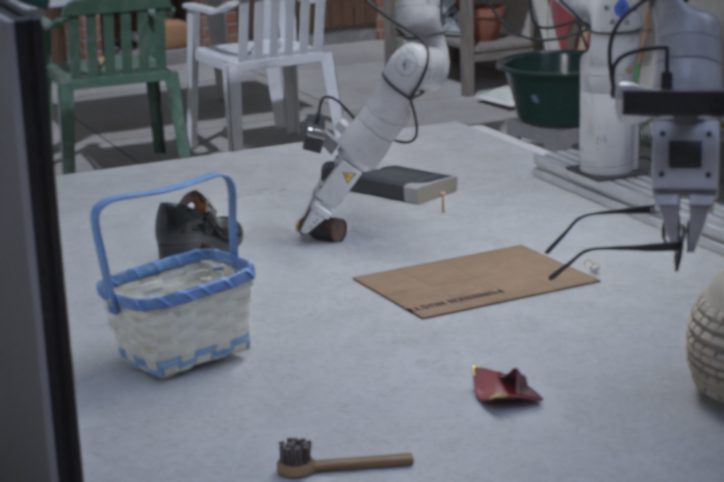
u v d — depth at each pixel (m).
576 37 7.516
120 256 2.497
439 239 2.525
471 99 7.850
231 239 2.068
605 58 2.630
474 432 1.799
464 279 2.315
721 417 1.814
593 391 1.902
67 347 1.169
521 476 1.684
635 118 1.703
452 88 8.128
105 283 1.960
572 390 1.907
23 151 1.117
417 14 2.432
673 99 1.580
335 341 2.097
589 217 2.616
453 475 1.693
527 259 2.396
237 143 6.593
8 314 1.244
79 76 6.305
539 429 1.800
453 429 1.809
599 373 1.957
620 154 2.683
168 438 1.812
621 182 2.667
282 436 1.807
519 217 2.630
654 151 1.645
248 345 2.042
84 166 6.798
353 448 1.769
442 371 1.982
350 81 8.399
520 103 5.221
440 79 2.459
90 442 1.808
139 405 1.909
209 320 1.978
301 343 2.095
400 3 2.446
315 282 2.338
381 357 2.035
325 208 2.493
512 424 1.817
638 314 2.157
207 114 7.727
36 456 1.227
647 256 2.403
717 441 1.751
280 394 1.928
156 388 1.960
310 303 2.248
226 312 1.993
